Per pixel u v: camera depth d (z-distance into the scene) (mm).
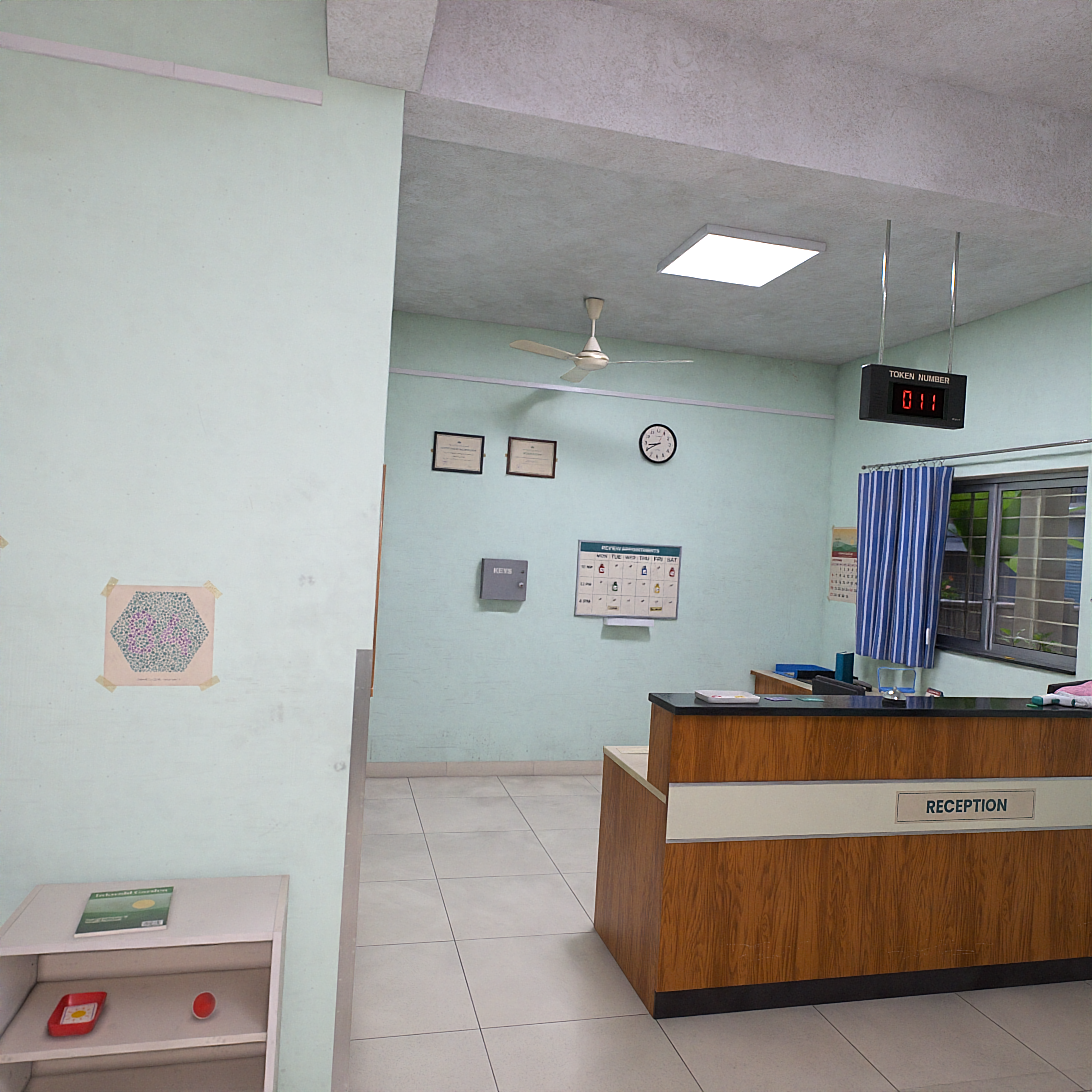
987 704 3162
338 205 2065
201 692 2008
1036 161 2576
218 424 2006
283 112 2029
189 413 1989
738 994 2890
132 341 1956
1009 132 2550
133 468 1961
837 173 2410
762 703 2899
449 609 5514
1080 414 4126
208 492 2003
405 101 2150
